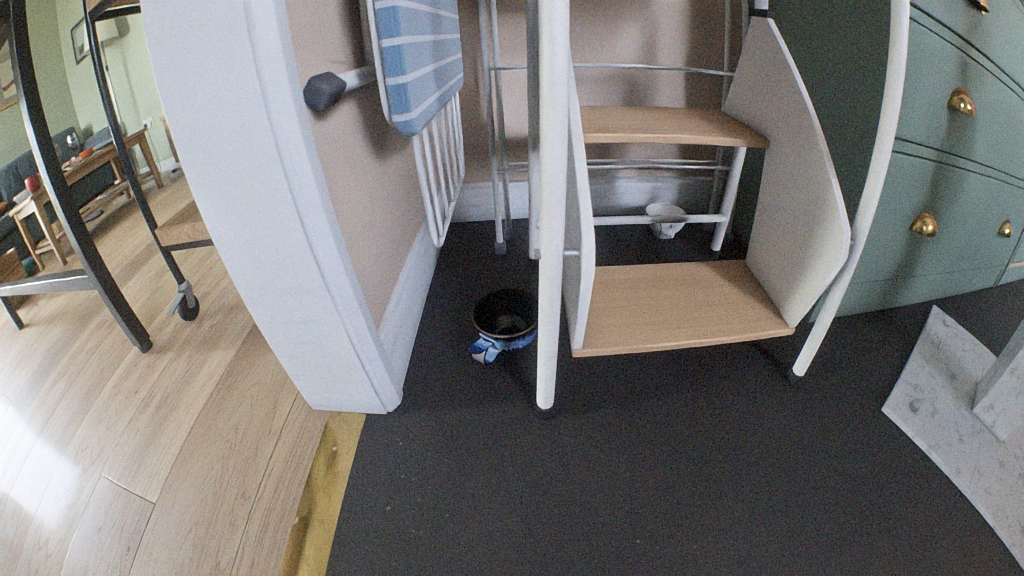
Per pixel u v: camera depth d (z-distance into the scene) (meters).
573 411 0.469
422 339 0.596
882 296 0.518
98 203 1.317
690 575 0.280
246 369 0.545
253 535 0.319
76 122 1.805
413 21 0.296
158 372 0.528
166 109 0.229
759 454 0.378
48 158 0.305
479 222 0.909
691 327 0.444
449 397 0.500
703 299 0.482
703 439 0.411
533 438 0.441
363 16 0.373
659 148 0.814
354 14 0.387
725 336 0.426
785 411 0.419
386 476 0.402
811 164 0.355
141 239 1.103
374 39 0.271
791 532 0.287
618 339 0.440
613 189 0.864
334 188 0.373
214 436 0.430
